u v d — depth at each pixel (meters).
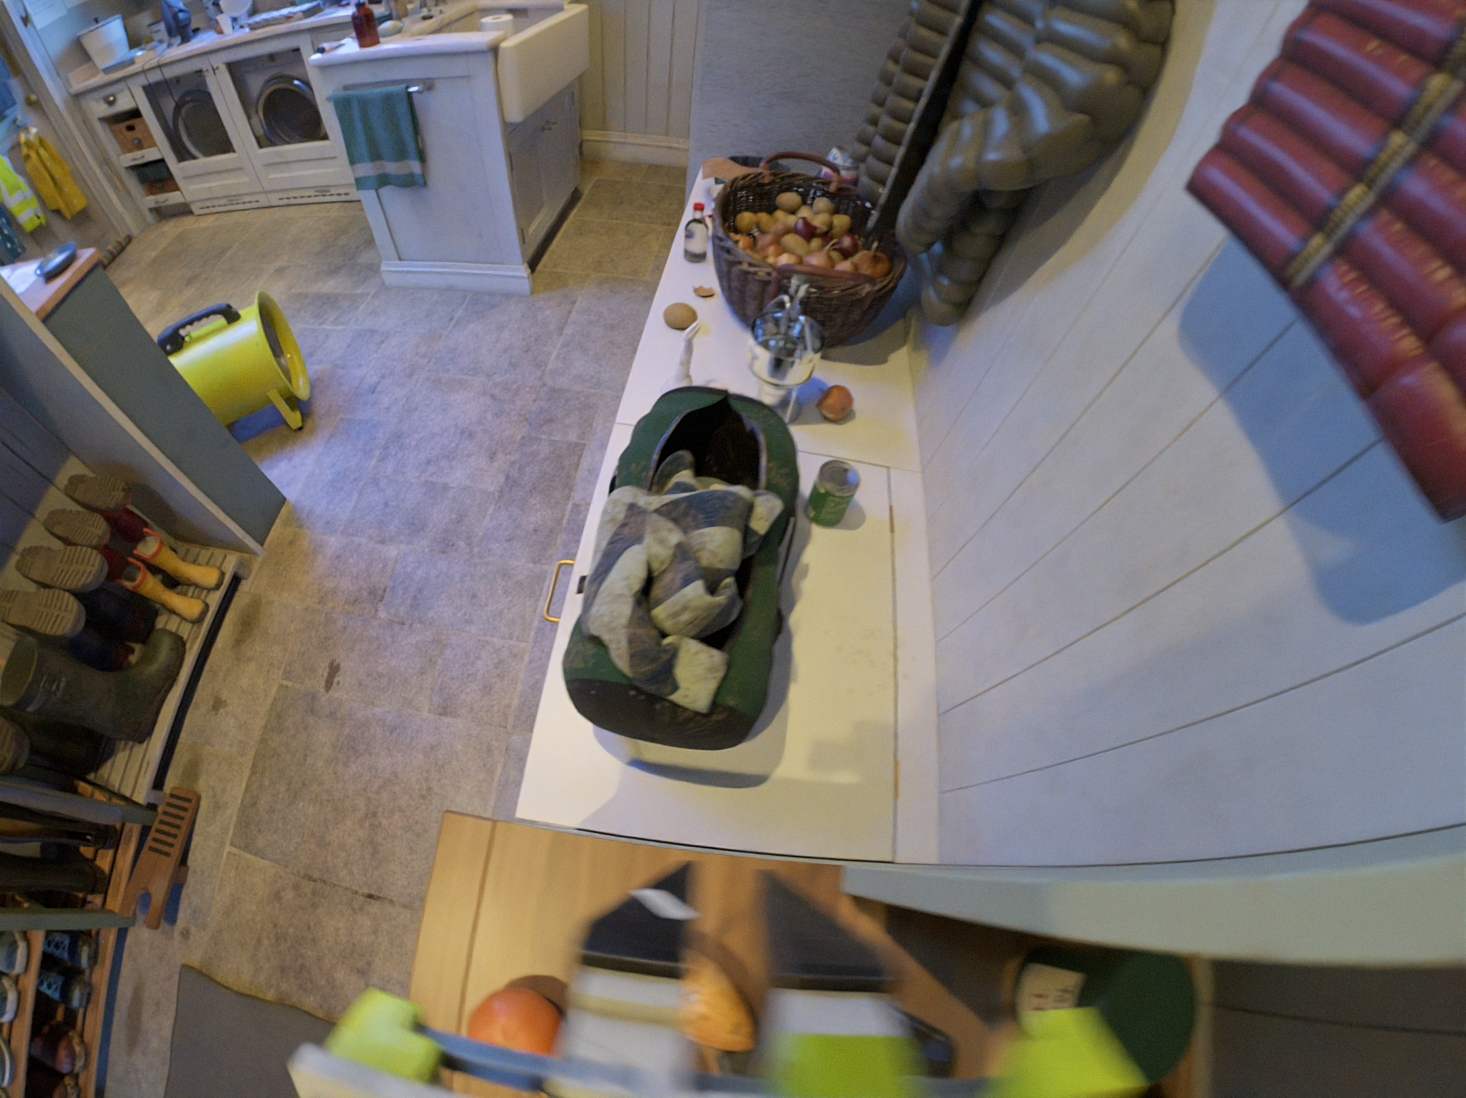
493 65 1.196
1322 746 0.256
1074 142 0.483
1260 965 0.253
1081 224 0.583
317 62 1.090
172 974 0.840
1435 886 0.050
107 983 0.744
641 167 2.502
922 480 1.094
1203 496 0.395
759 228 1.270
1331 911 0.069
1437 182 0.128
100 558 0.845
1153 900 0.117
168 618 1.153
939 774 0.828
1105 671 0.500
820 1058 0.080
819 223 1.215
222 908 0.941
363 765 1.153
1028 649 0.647
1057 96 0.477
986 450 0.827
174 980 0.835
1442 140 0.118
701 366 1.164
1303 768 0.267
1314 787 0.256
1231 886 0.095
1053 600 0.609
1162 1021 0.249
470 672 1.290
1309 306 0.223
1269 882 0.086
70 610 0.775
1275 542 0.318
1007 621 0.707
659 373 1.141
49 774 0.857
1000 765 0.663
